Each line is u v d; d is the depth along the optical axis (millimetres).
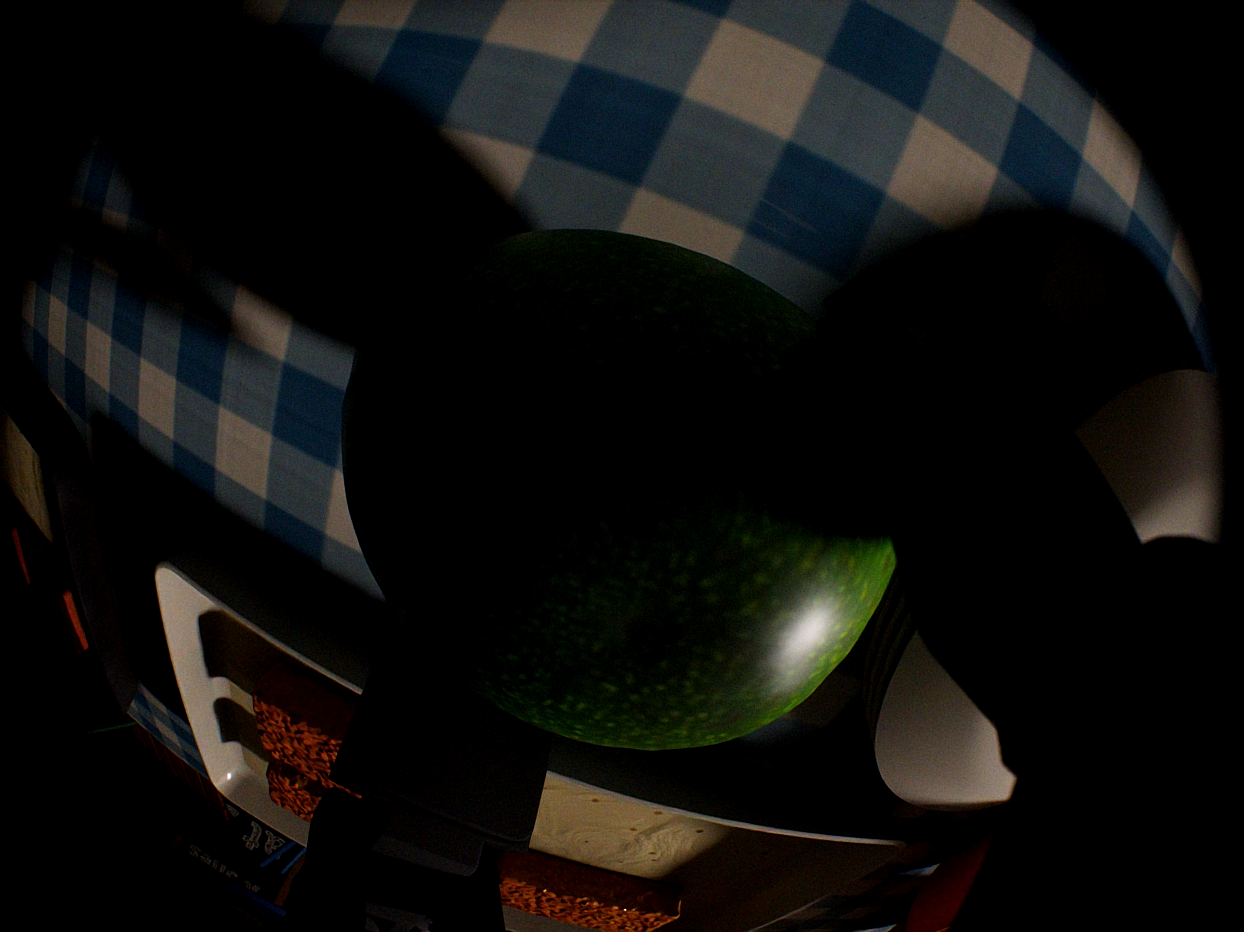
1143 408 78
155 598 175
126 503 156
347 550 143
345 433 63
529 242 61
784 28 84
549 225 107
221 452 138
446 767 68
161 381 133
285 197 109
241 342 124
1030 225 90
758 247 103
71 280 124
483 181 104
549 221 106
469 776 69
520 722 82
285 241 113
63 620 169
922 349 106
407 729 68
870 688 130
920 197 94
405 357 54
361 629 148
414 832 59
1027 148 83
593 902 172
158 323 126
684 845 175
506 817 69
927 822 170
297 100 99
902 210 96
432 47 93
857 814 144
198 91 97
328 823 57
